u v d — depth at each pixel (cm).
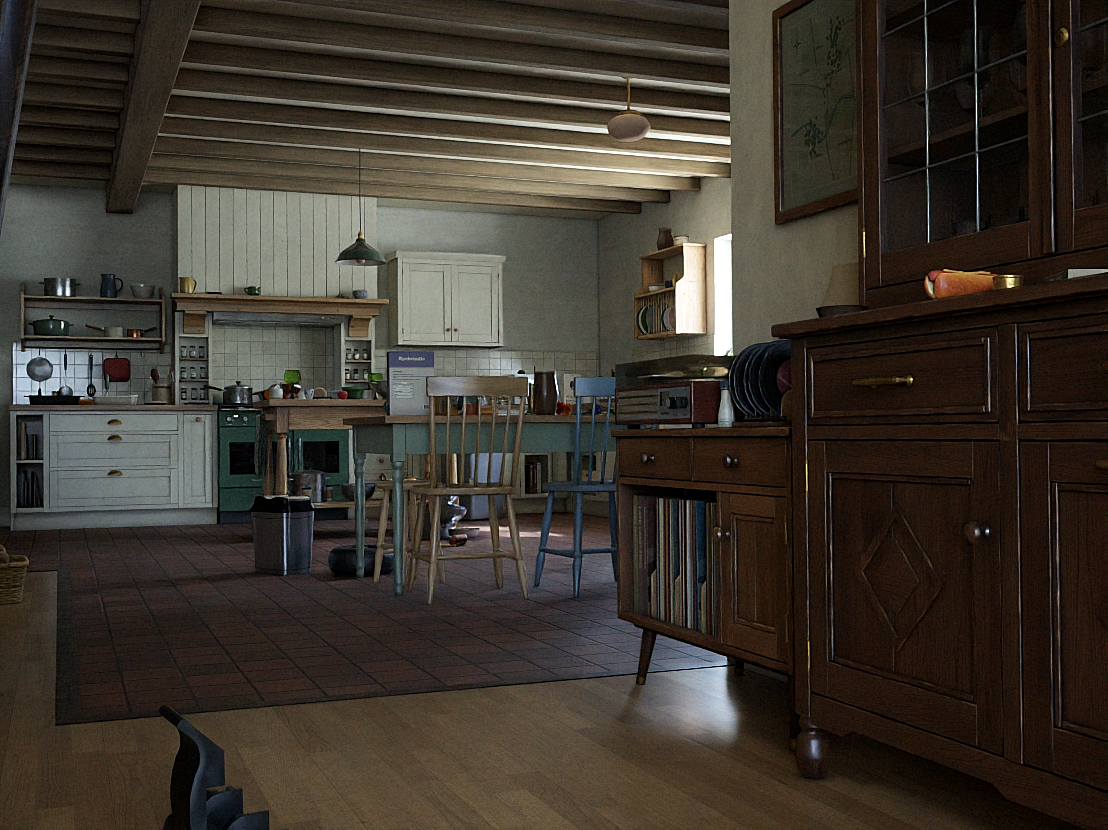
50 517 902.9
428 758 255.6
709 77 655.0
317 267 987.6
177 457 931.9
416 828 210.2
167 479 929.7
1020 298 180.0
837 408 228.0
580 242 1120.9
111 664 364.3
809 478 236.5
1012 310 185.9
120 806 224.1
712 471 284.7
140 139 731.4
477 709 300.7
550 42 615.9
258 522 604.1
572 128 789.9
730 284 931.8
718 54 637.8
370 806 222.9
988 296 186.2
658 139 818.5
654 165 873.5
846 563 227.0
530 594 514.9
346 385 1022.5
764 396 265.4
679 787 233.1
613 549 534.6
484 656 372.2
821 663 232.9
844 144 306.0
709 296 934.7
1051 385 178.8
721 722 285.0
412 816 216.8
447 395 486.2
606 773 243.2
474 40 606.6
